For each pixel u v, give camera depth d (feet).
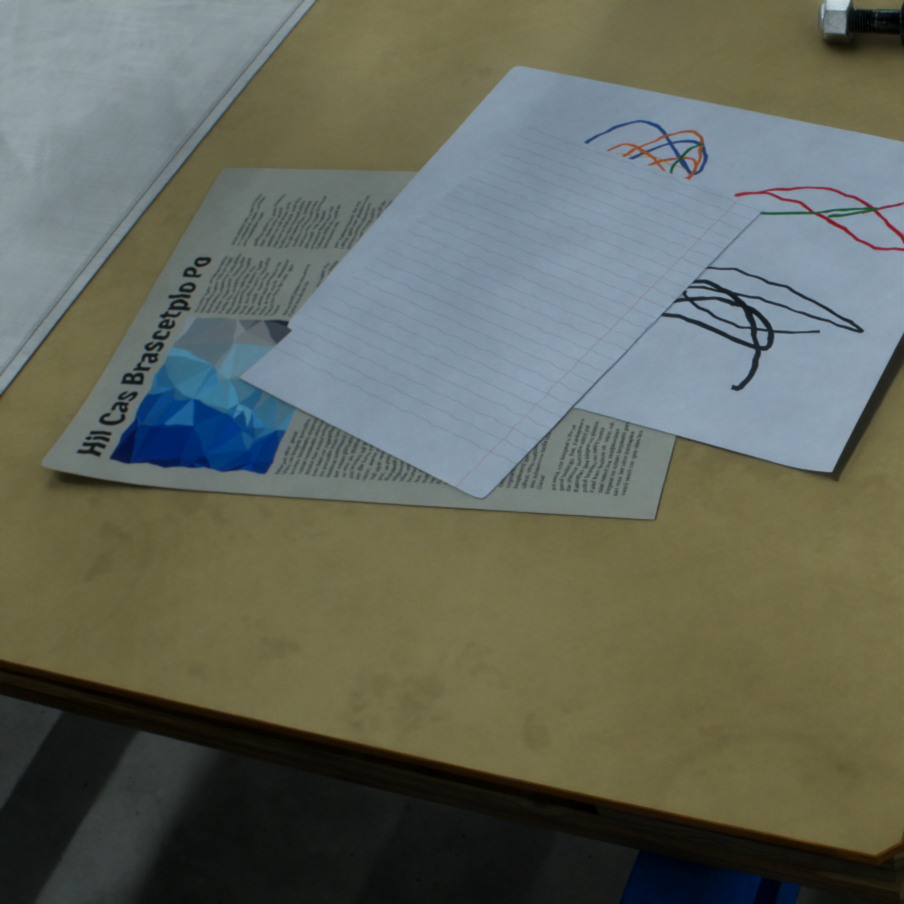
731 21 3.034
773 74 2.918
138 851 5.157
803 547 2.216
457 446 2.362
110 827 5.219
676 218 2.664
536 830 5.161
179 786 5.315
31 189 2.821
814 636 2.120
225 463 2.365
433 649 2.133
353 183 2.777
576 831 2.467
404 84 2.961
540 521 2.268
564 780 1.996
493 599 2.183
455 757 2.024
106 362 2.522
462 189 2.743
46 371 2.516
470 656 2.123
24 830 5.221
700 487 2.294
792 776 1.986
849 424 2.336
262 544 2.264
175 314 2.584
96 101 2.986
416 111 2.905
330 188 2.772
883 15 2.921
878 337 2.451
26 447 2.410
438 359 2.478
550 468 2.328
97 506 2.325
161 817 5.239
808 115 2.834
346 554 2.245
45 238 2.728
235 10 3.159
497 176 2.760
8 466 2.386
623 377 2.436
